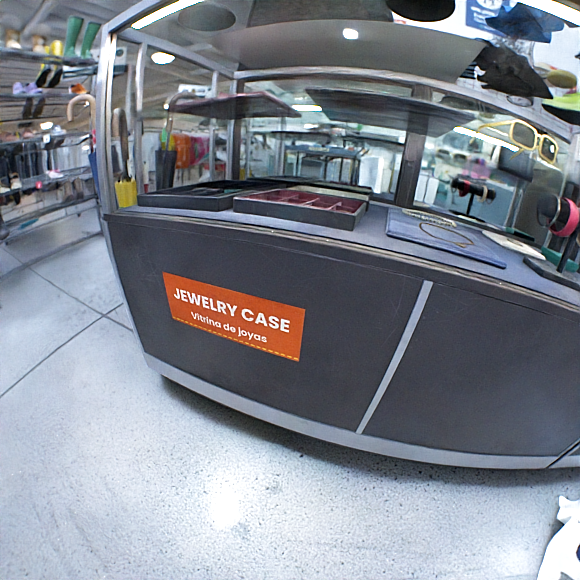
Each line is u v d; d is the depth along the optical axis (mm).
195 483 444
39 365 594
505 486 417
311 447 574
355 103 316
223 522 375
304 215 356
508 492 398
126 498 359
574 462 319
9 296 885
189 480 448
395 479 493
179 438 541
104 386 620
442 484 465
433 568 273
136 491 384
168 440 528
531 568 193
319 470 517
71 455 391
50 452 367
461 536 328
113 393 608
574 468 380
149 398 628
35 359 608
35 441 368
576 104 242
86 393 575
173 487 422
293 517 407
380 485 481
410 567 286
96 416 522
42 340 700
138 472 428
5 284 981
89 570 179
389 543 346
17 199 1630
